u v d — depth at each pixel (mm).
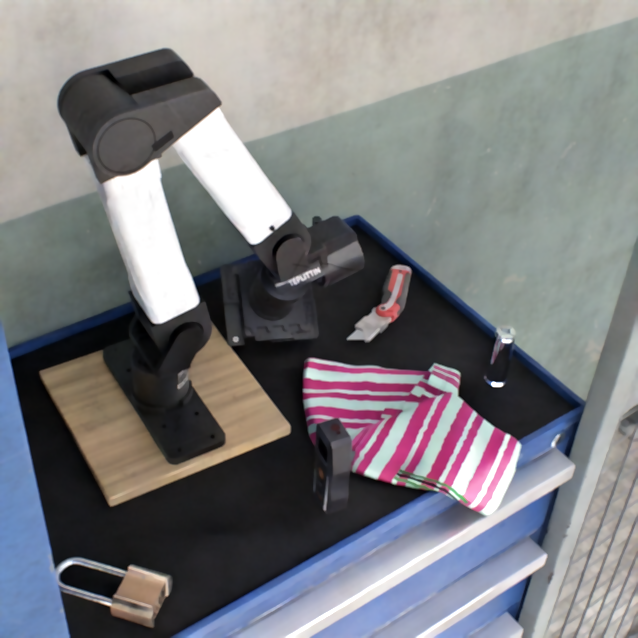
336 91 1329
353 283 1382
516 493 1163
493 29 1441
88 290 1271
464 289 1781
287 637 1013
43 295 1234
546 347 2089
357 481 1124
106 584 1011
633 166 1883
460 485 1110
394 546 1100
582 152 1756
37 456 1130
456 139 1532
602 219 1927
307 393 1213
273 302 1163
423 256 1653
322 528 1074
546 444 1200
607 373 1130
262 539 1060
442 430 1156
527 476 1182
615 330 1095
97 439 1134
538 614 1427
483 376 1258
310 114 1325
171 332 1084
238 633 1013
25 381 1216
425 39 1371
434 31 1373
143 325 1121
